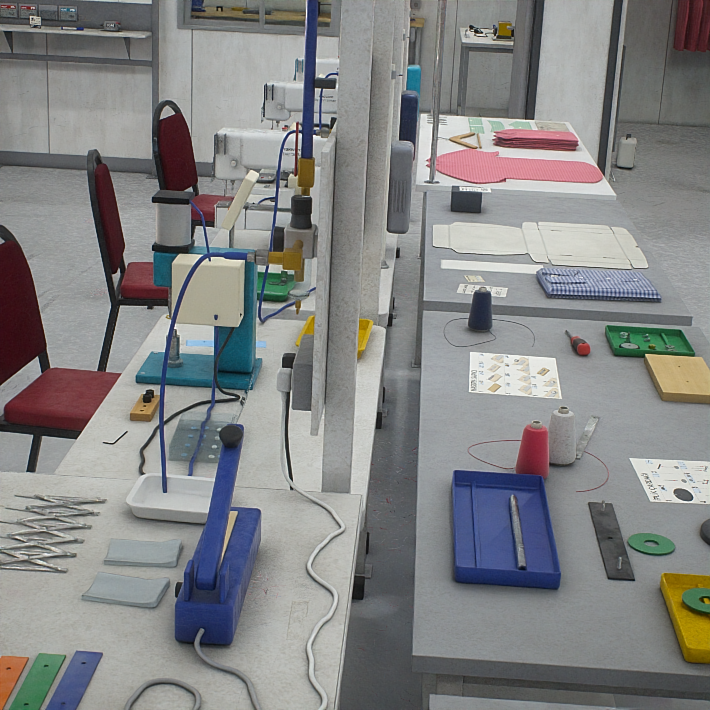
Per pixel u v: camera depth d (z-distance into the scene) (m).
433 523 2.383
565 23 8.925
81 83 9.233
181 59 9.143
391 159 4.197
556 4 8.891
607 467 2.665
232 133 4.223
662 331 3.529
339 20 8.993
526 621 2.065
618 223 4.845
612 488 2.567
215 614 1.797
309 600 1.953
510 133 6.452
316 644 1.837
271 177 5.449
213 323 2.965
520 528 2.337
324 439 2.319
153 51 9.014
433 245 4.378
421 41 12.776
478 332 3.493
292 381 2.231
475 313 3.480
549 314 3.753
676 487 2.584
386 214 4.115
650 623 2.077
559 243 4.488
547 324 3.591
